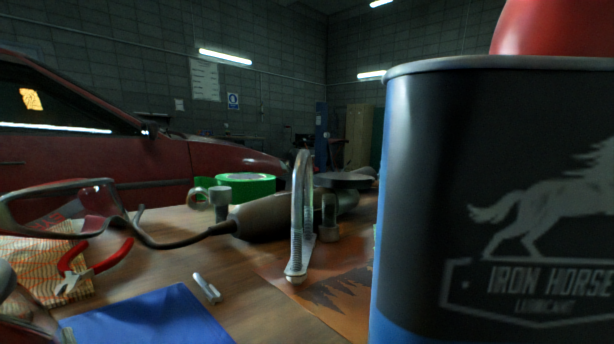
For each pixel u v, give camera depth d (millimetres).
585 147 71
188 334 199
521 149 71
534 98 68
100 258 306
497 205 76
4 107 4099
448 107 71
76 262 287
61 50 4370
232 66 6281
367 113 7089
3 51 1468
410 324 93
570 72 66
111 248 332
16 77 2091
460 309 87
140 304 230
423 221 82
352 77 7608
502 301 86
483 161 72
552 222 77
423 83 73
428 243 83
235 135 6535
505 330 89
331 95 8260
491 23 5173
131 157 1811
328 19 7828
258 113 6997
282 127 7596
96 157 1686
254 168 2456
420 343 93
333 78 8088
